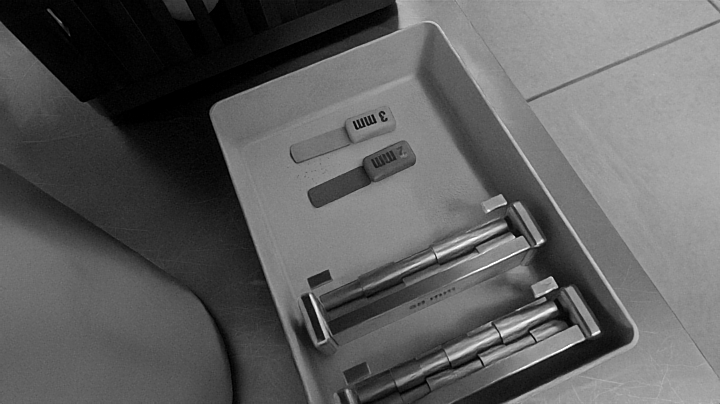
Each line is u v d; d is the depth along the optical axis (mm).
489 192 450
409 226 443
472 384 339
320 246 442
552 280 363
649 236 607
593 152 659
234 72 535
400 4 556
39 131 524
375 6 534
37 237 211
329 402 387
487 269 379
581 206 441
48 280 205
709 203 618
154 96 510
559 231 377
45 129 525
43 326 193
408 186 459
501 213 441
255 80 528
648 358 386
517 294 411
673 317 396
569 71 715
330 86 474
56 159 508
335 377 396
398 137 482
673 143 655
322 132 491
